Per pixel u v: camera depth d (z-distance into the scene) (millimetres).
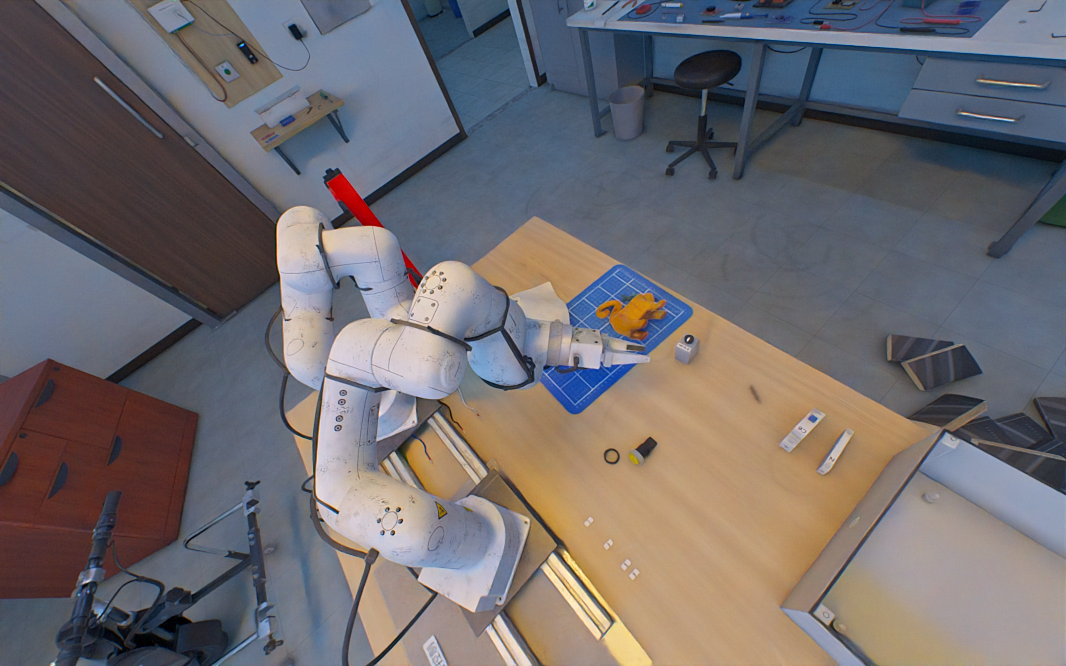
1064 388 1250
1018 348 1349
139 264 2398
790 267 1788
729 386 712
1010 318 1410
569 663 552
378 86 2842
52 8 1733
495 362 512
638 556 601
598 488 675
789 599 508
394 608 657
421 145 3271
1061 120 1196
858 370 1454
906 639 472
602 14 2158
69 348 2534
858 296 1618
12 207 1963
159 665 1263
